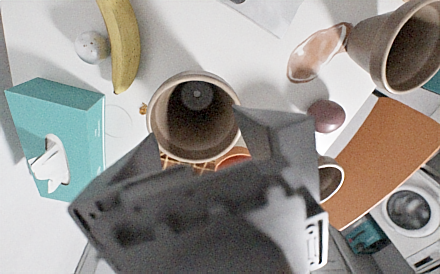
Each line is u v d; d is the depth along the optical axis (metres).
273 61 0.269
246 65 0.270
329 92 0.306
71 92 0.241
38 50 0.222
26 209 0.374
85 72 0.248
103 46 0.208
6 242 0.327
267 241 0.063
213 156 0.235
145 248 0.058
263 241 0.062
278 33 0.232
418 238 1.205
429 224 1.143
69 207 0.068
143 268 0.061
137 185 0.069
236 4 0.209
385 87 0.200
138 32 0.209
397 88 0.209
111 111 0.288
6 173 0.294
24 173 0.344
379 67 0.187
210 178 0.058
